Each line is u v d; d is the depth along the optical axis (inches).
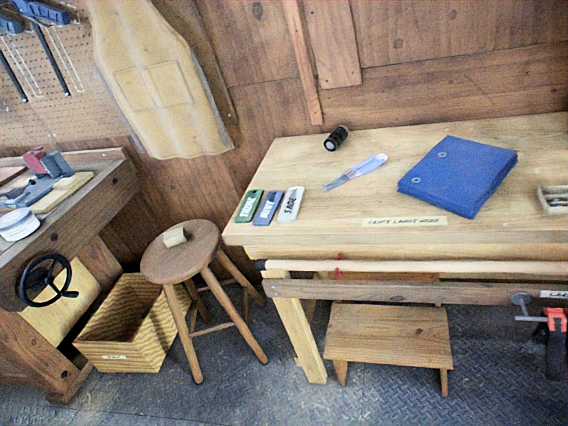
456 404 49.71
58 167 53.57
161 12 44.66
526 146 38.77
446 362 45.63
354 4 40.75
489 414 48.09
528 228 29.52
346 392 53.77
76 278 67.91
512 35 39.50
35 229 45.01
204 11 44.41
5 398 65.42
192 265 48.62
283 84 47.96
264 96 49.50
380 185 38.37
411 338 49.09
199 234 54.00
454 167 36.18
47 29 48.89
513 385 50.27
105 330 66.46
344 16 41.32
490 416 47.90
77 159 60.03
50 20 45.42
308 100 48.20
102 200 52.92
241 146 55.08
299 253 38.08
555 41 39.08
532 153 37.56
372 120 48.49
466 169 35.51
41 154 52.02
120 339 69.54
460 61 42.07
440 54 42.05
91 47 49.16
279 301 45.09
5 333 53.53
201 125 49.89
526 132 40.95
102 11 43.87
